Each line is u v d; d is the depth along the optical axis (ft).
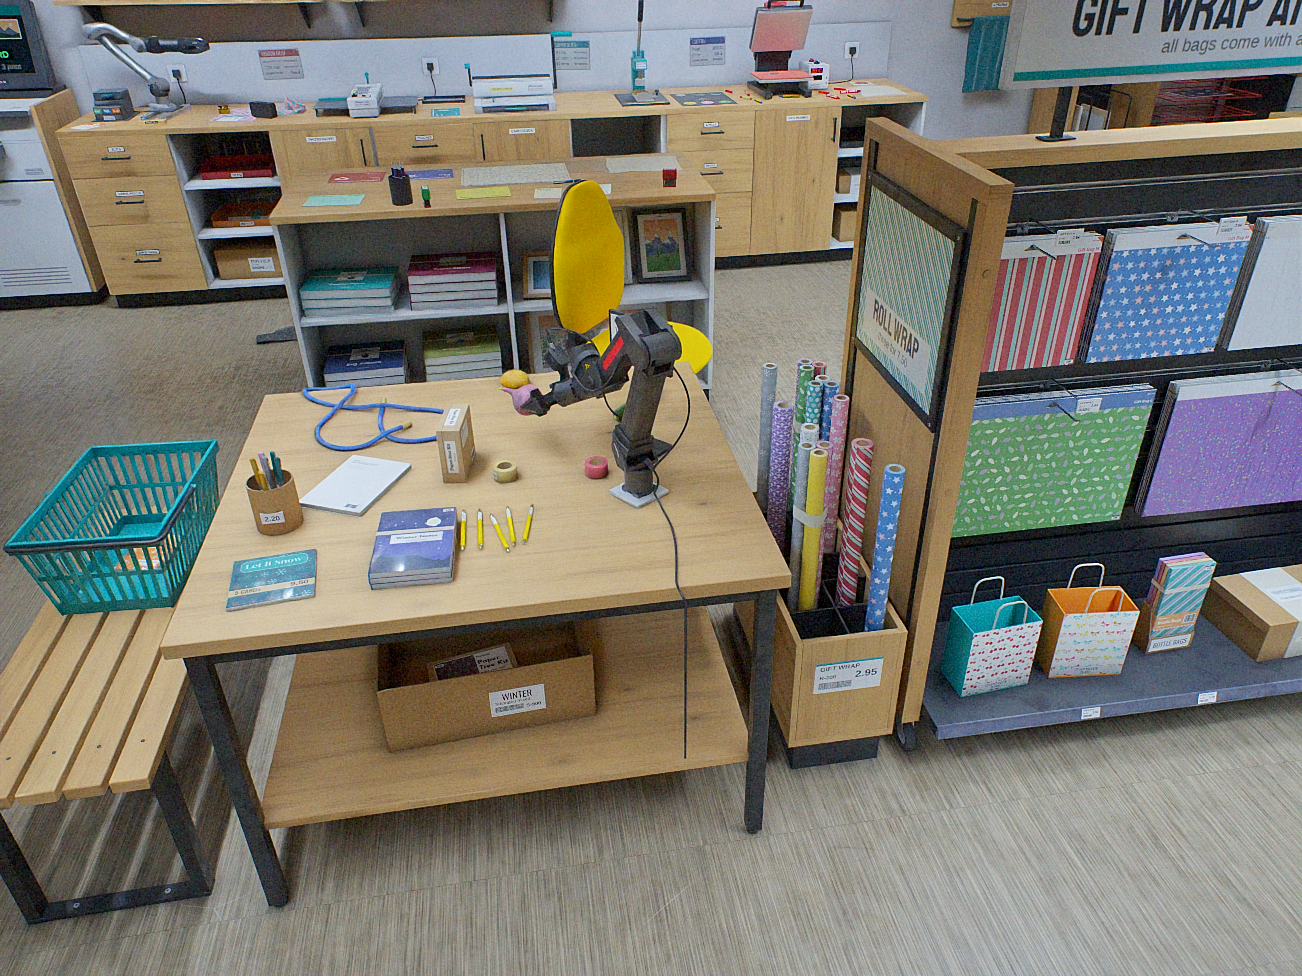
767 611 6.116
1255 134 6.487
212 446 7.956
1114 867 6.966
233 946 6.531
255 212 17.110
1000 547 8.140
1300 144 6.579
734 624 9.321
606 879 6.916
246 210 17.228
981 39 18.526
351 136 15.884
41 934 6.643
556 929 6.590
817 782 7.646
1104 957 6.386
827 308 16.496
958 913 6.660
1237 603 8.073
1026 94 19.575
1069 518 7.869
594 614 5.929
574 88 18.031
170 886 6.891
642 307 13.419
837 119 17.054
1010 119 19.783
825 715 7.404
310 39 16.970
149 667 6.730
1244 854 7.057
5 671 6.720
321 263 12.496
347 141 15.913
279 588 5.811
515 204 11.418
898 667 7.267
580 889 6.850
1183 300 6.980
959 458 6.439
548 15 17.387
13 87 15.975
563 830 7.283
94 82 16.739
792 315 16.242
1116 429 7.480
